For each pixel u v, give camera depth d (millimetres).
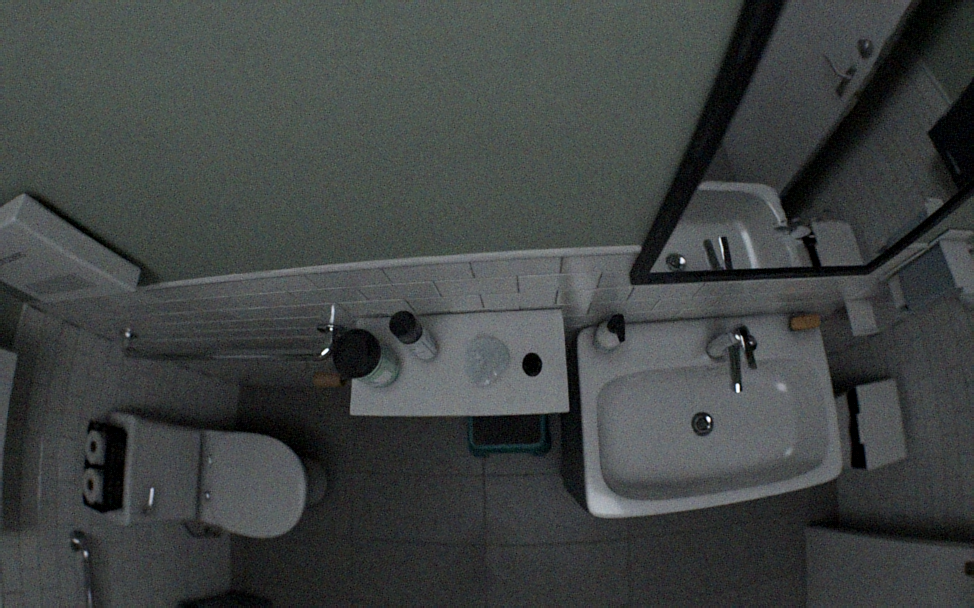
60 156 323
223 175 417
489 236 581
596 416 893
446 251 621
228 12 232
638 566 1425
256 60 281
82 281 514
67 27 186
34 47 185
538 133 388
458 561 1515
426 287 750
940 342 874
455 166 435
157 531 1188
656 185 463
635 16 257
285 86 312
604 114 360
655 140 390
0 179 318
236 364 1419
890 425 1018
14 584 504
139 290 705
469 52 296
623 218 535
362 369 686
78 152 327
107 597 838
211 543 1482
